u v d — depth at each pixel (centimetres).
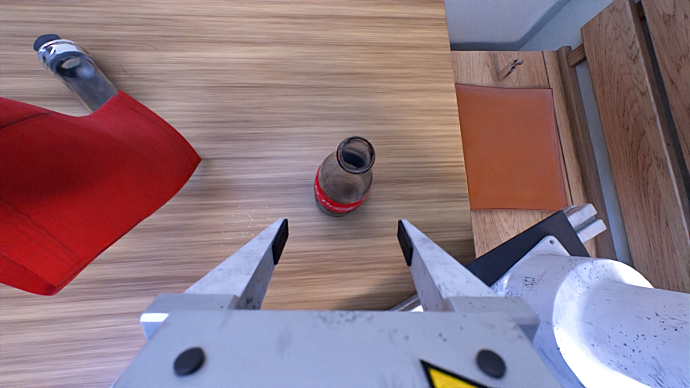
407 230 15.4
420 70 41.7
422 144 39.7
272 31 40.4
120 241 33.8
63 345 31.4
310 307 34.6
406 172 38.8
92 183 19.8
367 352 6.2
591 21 68.1
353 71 40.6
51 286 20.9
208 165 36.3
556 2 78.2
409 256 14.2
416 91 41.0
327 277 35.4
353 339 6.5
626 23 60.6
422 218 37.9
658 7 54.8
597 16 66.6
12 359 30.7
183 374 5.6
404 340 6.5
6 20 37.0
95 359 31.5
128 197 23.0
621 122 62.5
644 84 57.8
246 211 35.8
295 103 38.9
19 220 16.1
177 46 38.6
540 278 28.1
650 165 57.5
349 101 39.7
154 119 28.7
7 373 30.4
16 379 30.4
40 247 17.6
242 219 35.6
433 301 10.8
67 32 37.5
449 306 9.0
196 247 34.5
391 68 41.3
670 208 54.5
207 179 36.0
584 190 73.2
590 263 26.2
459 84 72.9
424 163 39.2
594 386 24.3
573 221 35.5
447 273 11.3
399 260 36.6
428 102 40.9
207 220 35.1
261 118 38.1
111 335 32.0
